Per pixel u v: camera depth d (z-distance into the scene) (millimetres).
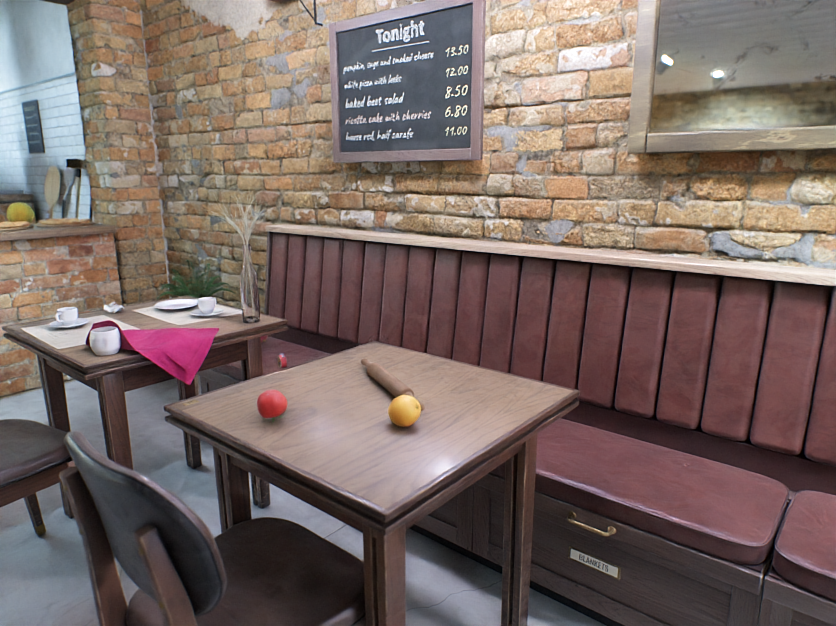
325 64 2769
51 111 4823
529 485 1464
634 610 1558
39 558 1991
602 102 1967
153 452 2751
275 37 2957
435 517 1981
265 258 3332
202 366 1998
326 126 2826
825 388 1554
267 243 3033
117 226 3790
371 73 2518
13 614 1738
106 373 1674
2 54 5307
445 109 2310
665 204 1901
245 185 3322
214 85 3354
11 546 2056
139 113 3784
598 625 1693
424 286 2398
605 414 1968
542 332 2079
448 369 1599
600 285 1929
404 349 1782
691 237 1867
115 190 3749
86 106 3771
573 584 1667
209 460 2673
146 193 3896
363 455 1111
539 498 1651
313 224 3035
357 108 2606
